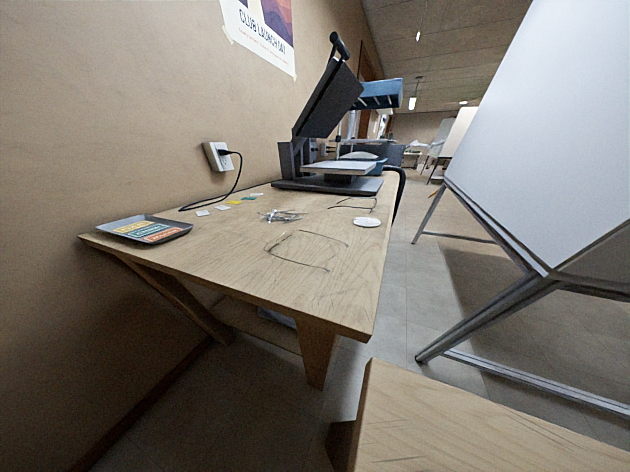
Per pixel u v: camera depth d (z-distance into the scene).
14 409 0.388
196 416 0.661
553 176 0.395
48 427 0.446
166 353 0.691
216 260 0.304
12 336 0.358
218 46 0.546
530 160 0.482
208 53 0.527
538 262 0.371
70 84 0.336
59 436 0.471
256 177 0.861
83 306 0.440
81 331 0.450
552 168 0.404
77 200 0.383
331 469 0.553
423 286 1.260
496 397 0.708
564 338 0.921
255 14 0.621
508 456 0.113
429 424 0.126
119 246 0.347
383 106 1.112
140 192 0.477
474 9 1.420
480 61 2.320
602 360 0.827
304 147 0.823
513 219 0.473
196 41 0.492
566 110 0.418
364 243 0.354
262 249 0.310
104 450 0.576
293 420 0.651
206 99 0.558
